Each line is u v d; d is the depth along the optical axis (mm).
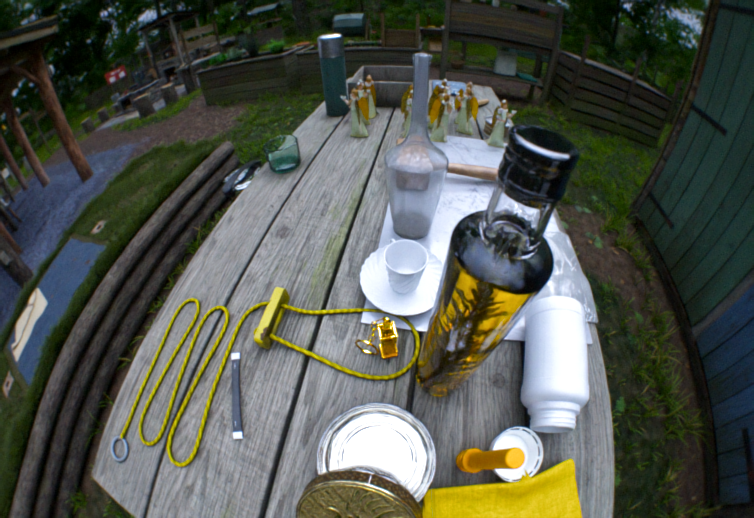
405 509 164
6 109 1432
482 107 892
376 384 301
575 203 1674
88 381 736
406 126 679
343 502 173
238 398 281
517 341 325
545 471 198
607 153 2246
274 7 3836
